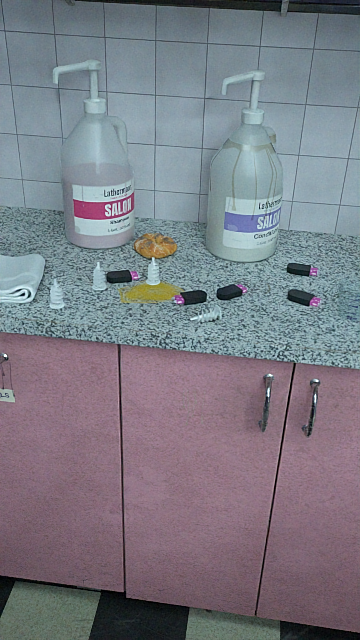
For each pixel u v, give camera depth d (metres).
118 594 1.653
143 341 1.105
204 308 1.165
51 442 1.298
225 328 1.109
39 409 1.253
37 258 1.239
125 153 1.285
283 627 1.595
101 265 1.298
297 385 1.135
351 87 1.298
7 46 1.349
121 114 1.391
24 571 1.545
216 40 1.286
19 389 1.232
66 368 1.187
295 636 1.576
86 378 1.194
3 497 1.410
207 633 1.575
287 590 1.447
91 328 1.106
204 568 1.447
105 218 1.319
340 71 1.285
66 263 1.301
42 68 1.362
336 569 1.385
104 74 1.351
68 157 1.269
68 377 1.199
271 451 1.229
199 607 1.527
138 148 1.426
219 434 1.224
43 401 1.240
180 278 1.262
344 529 1.316
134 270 1.284
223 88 1.149
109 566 1.490
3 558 1.529
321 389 1.133
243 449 1.236
